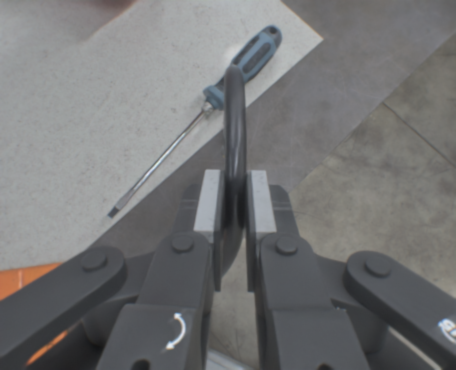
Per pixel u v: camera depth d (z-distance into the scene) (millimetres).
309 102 339
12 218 305
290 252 67
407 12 366
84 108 331
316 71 347
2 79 336
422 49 356
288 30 356
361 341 66
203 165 321
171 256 67
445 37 359
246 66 313
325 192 1194
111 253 68
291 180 320
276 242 69
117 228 306
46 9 355
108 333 67
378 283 60
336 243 1154
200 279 61
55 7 356
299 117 335
